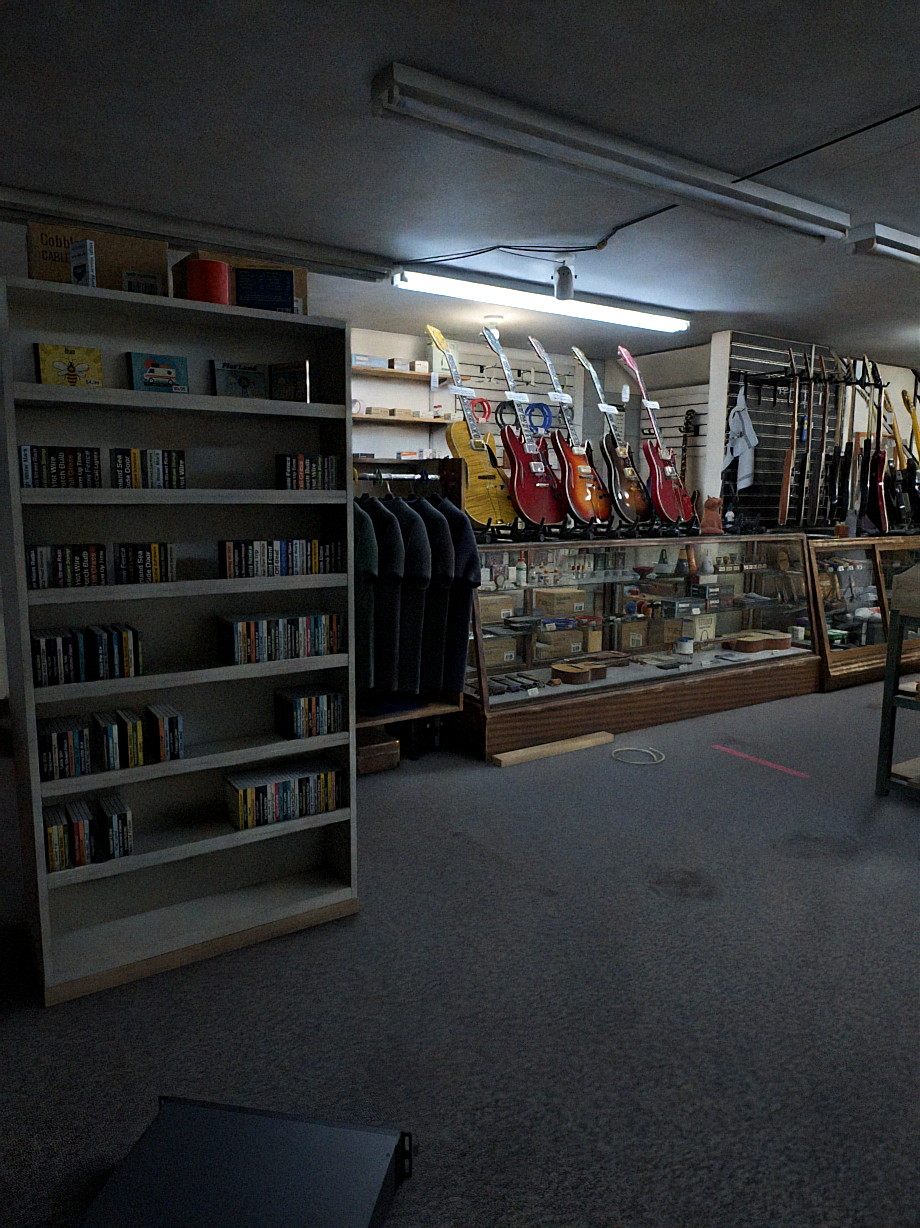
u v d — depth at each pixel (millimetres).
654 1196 1410
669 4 1653
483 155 2413
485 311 4539
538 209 2874
